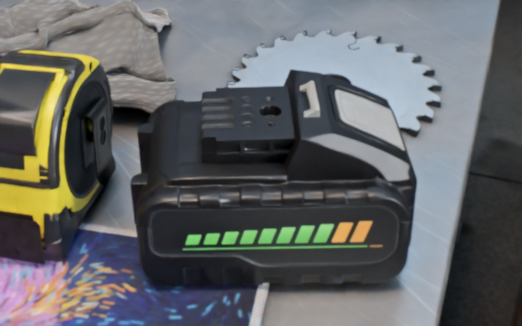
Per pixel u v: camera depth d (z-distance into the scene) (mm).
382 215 327
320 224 331
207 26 542
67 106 358
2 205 365
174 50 521
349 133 329
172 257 343
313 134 325
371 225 330
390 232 331
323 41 509
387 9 541
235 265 344
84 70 373
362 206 325
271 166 337
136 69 479
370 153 327
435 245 367
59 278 365
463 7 535
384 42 508
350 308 342
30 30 538
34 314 349
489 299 1398
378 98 368
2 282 366
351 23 530
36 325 344
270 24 537
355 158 326
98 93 394
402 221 328
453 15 528
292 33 526
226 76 492
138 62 483
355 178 331
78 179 378
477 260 1471
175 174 337
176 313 343
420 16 530
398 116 441
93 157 392
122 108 473
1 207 366
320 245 336
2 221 363
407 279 353
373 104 359
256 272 345
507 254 1477
